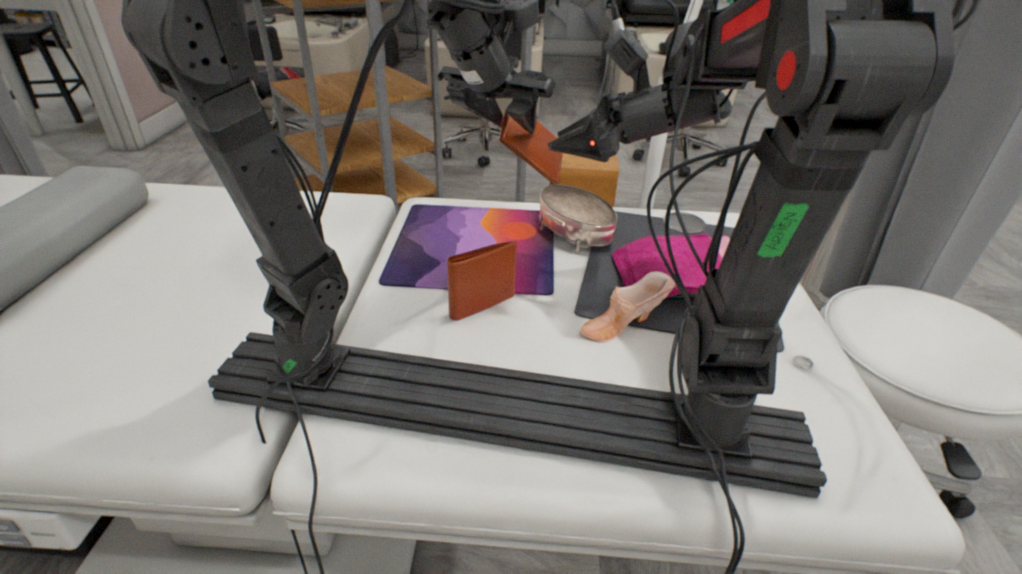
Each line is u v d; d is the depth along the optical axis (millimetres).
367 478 575
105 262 891
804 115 370
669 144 3061
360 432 621
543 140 772
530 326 778
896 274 1332
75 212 892
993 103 1111
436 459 594
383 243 1042
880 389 929
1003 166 1119
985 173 1077
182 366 702
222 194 1094
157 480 578
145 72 2873
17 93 2855
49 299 810
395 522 572
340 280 605
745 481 568
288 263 552
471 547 1162
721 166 2823
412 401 622
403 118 3333
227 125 456
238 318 782
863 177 1442
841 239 1551
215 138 456
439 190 2398
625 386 644
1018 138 1089
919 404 898
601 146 643
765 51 400
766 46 398
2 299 768
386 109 1482
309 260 569
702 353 534
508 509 558
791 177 396
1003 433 881
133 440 608
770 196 418
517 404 618
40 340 738
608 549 593
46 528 649
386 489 568
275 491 574
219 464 585
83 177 970
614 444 576
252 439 615
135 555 1067
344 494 567
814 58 340
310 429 624
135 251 919
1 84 1626
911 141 1335
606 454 587
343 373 660
